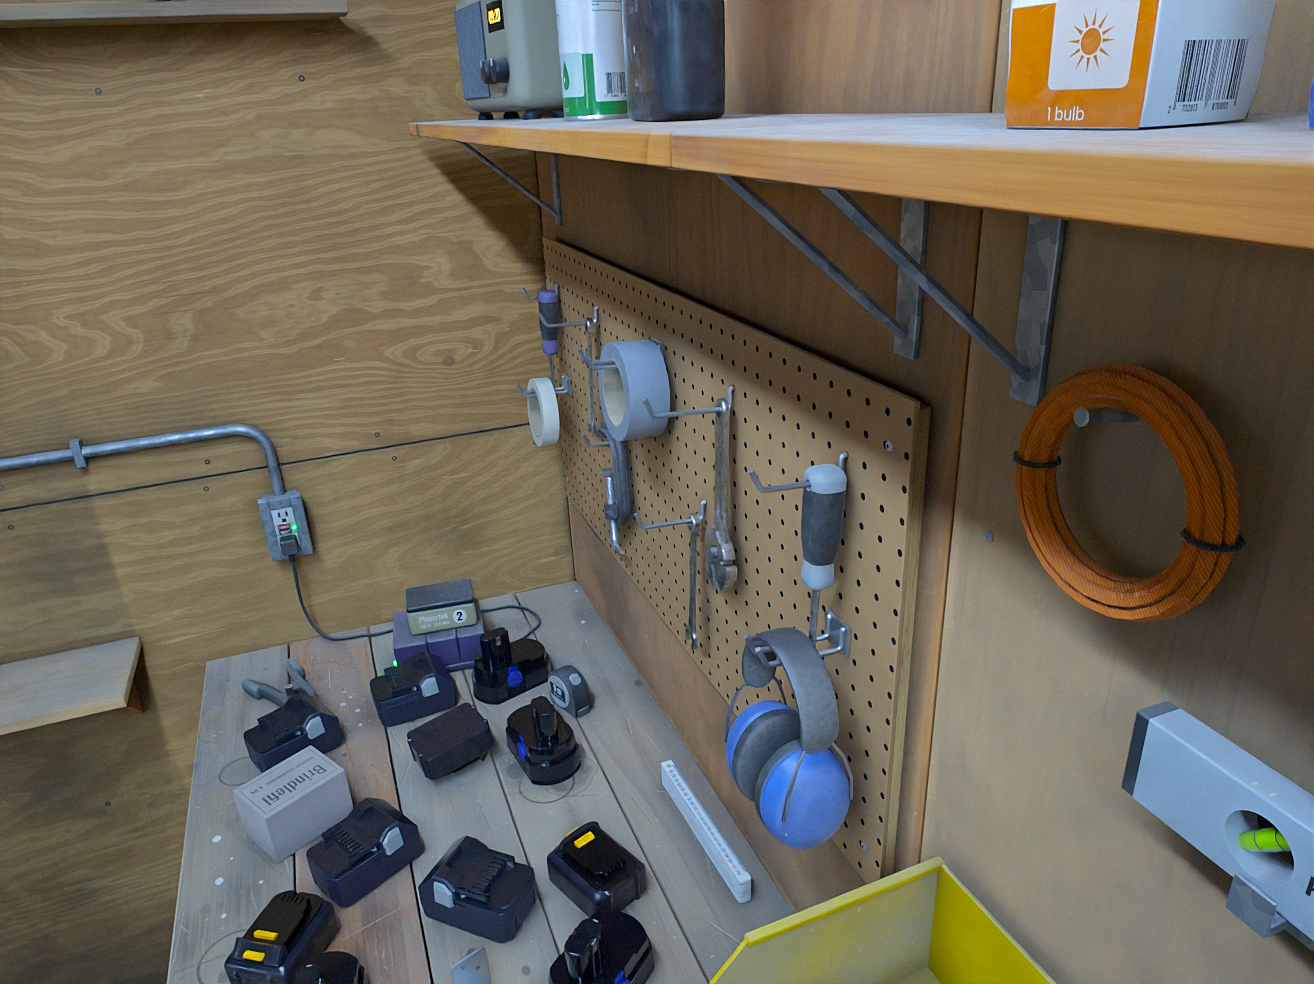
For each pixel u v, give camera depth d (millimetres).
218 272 1439
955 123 407
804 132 390
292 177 1428
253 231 1436
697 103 658
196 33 1315
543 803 1241
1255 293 400
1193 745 439
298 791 1174
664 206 1022
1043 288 509
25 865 1678
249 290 1465
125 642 1580
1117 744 528
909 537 656
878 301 669
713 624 1060
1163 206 209
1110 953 565
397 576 1738
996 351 516
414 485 1685
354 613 1734
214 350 1478
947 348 605
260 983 972
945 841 720
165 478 1522
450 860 1059
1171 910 512
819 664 738
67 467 1462
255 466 1568
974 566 622
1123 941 552
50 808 1656
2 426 1407
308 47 1372
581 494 1548
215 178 1391
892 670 705
